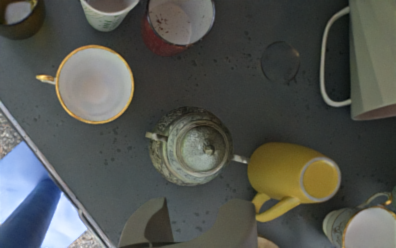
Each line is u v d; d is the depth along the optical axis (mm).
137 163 495
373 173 551
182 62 494
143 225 242
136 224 245
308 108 527
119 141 489
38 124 471
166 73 492
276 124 521
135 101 488
